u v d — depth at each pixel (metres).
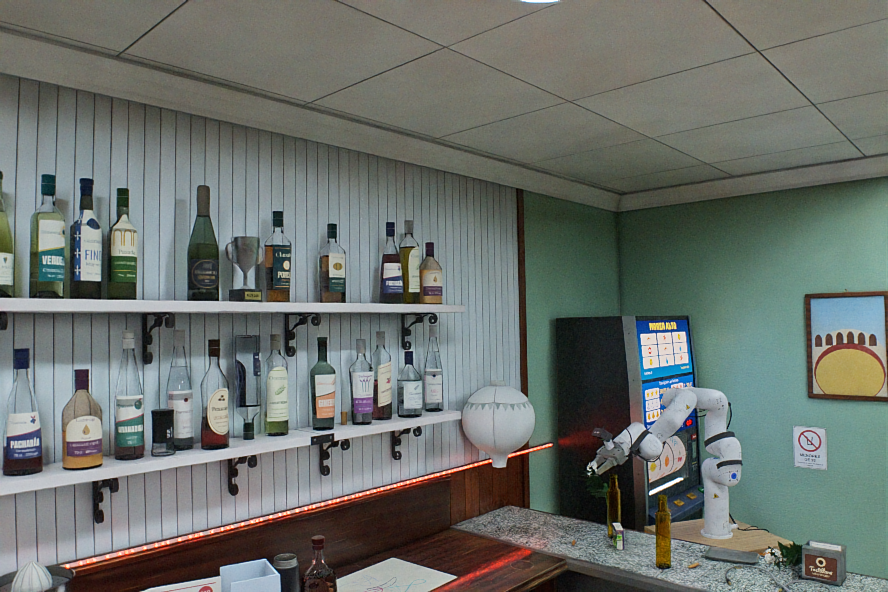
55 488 1.602
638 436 2.471
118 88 1.737
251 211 2.048
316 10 1.477
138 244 1.783
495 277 2.940
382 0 1.438
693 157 2.902
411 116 2.267
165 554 1.778
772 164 3.026
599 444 3.048
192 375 1.884
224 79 1.887
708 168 3.103
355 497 2.289
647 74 1.899
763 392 3.225
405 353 2.383
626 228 3.757
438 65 1.818
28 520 1.550
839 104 2.160
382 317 2.435
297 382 2.150
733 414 3.324
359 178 2.380
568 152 2.786
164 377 1.823
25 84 1.583
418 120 2.313
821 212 3.055
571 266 3.411
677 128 2.445
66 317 1.639
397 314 2.496
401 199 2.531
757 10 1.491
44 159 1.612
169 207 1.853
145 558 1.726
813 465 3.055
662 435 2.561
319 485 2.195
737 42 1.672
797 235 3.129
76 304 1.485
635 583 2.079
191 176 1.905
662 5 1.473
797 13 1.503
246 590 1.528
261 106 2.034
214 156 1.961
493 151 2.754
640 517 2.898
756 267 3.260
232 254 1.997
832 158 2.910
